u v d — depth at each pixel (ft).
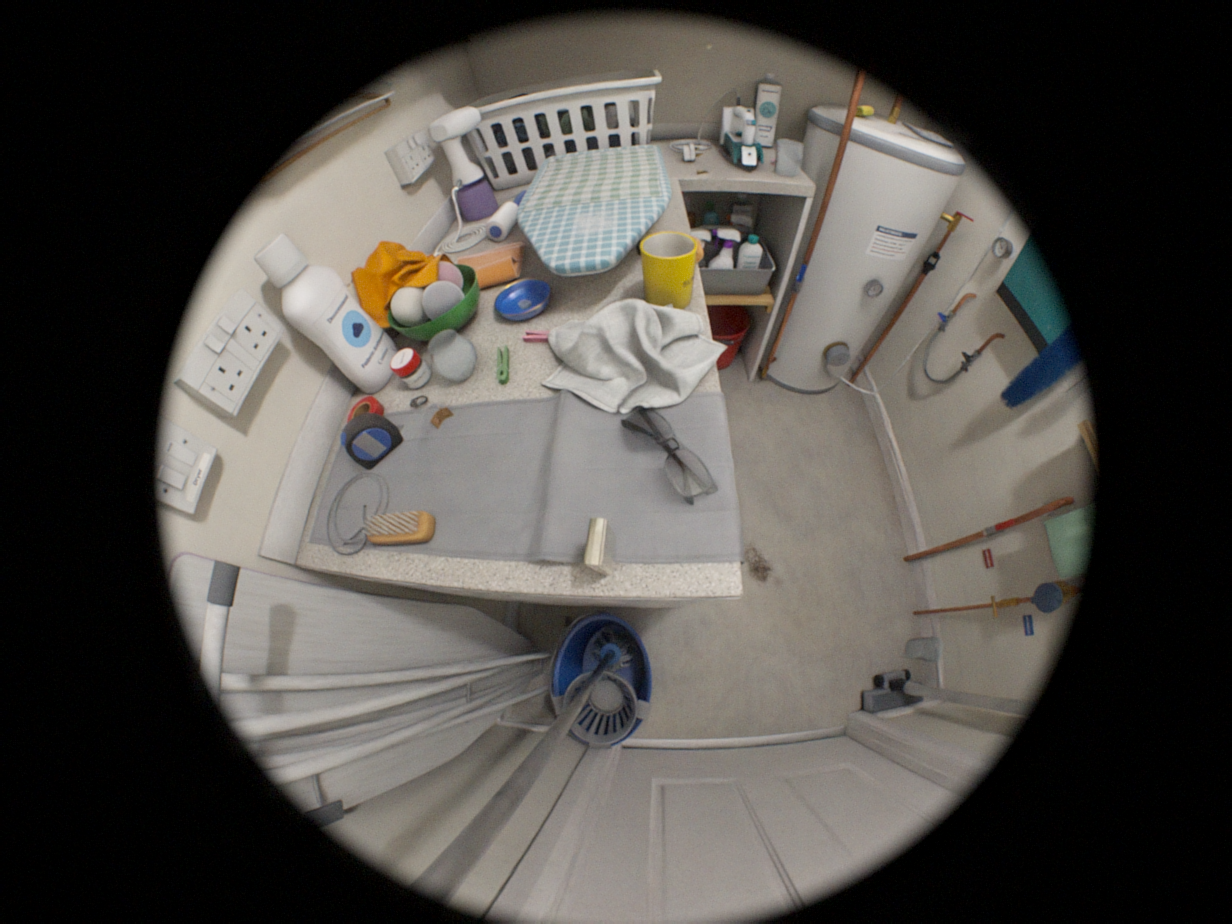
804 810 1.692
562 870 1.032
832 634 3.392
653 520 1.151
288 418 1.217
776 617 3.558
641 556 1.104
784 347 4.221
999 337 2.077
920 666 3.054
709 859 1.295
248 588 0.897
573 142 2.264
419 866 0.855
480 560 1.148
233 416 0.879
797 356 4.179
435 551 1.173
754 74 2.126
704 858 1.309
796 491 4.151
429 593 2.301
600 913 0.882
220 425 0.869
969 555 2.646
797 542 3.884
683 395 1.304
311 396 1.345
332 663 1.232
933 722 2.206
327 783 0.967
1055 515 1.650
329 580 1.429
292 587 1.106
